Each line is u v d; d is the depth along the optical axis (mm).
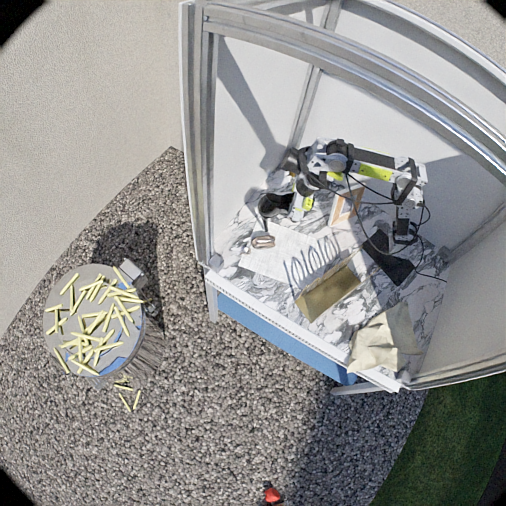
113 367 947
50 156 1236
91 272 1089
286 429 1479
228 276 976
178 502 1190
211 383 1545
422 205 757
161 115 1908
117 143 1687
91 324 983
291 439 1455
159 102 1796
